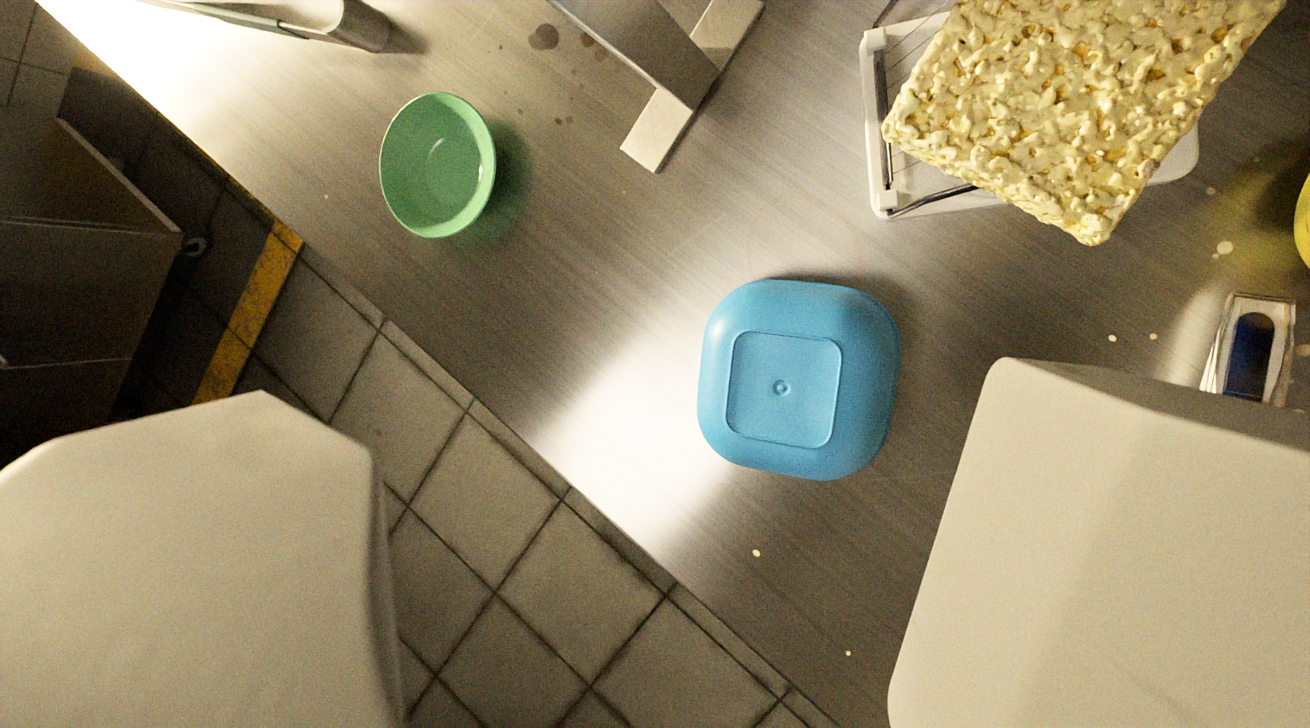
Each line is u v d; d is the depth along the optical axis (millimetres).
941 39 195
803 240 354
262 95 474
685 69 323
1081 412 66
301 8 454
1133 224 302
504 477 1540
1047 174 192
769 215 359
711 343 336
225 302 1797
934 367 338
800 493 369
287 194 476
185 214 1815
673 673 1441
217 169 1755
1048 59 188
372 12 417
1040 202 192
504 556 1564
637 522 406
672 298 383
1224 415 58
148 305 1673
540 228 407
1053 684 68
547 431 421
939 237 331
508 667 1594
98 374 1691
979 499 84
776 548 377
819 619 372
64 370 1612
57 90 1768
